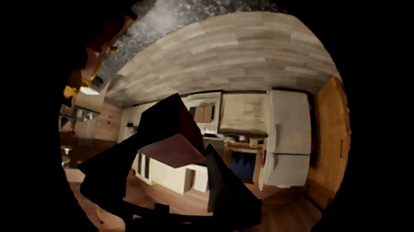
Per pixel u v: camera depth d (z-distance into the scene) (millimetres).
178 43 977
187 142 91
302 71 917
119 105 3757
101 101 1268
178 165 133
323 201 576
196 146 108
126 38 138
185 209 2603
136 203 2626
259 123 1700
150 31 139
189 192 2651
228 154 2409
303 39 451
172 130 80
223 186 78
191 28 751
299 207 1145
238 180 80
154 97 2819
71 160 1472
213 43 957
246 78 1550
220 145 2533
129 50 183
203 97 2172
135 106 3606
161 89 2300
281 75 1206
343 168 396
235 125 1873
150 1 61
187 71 1584
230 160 2452
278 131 1415
